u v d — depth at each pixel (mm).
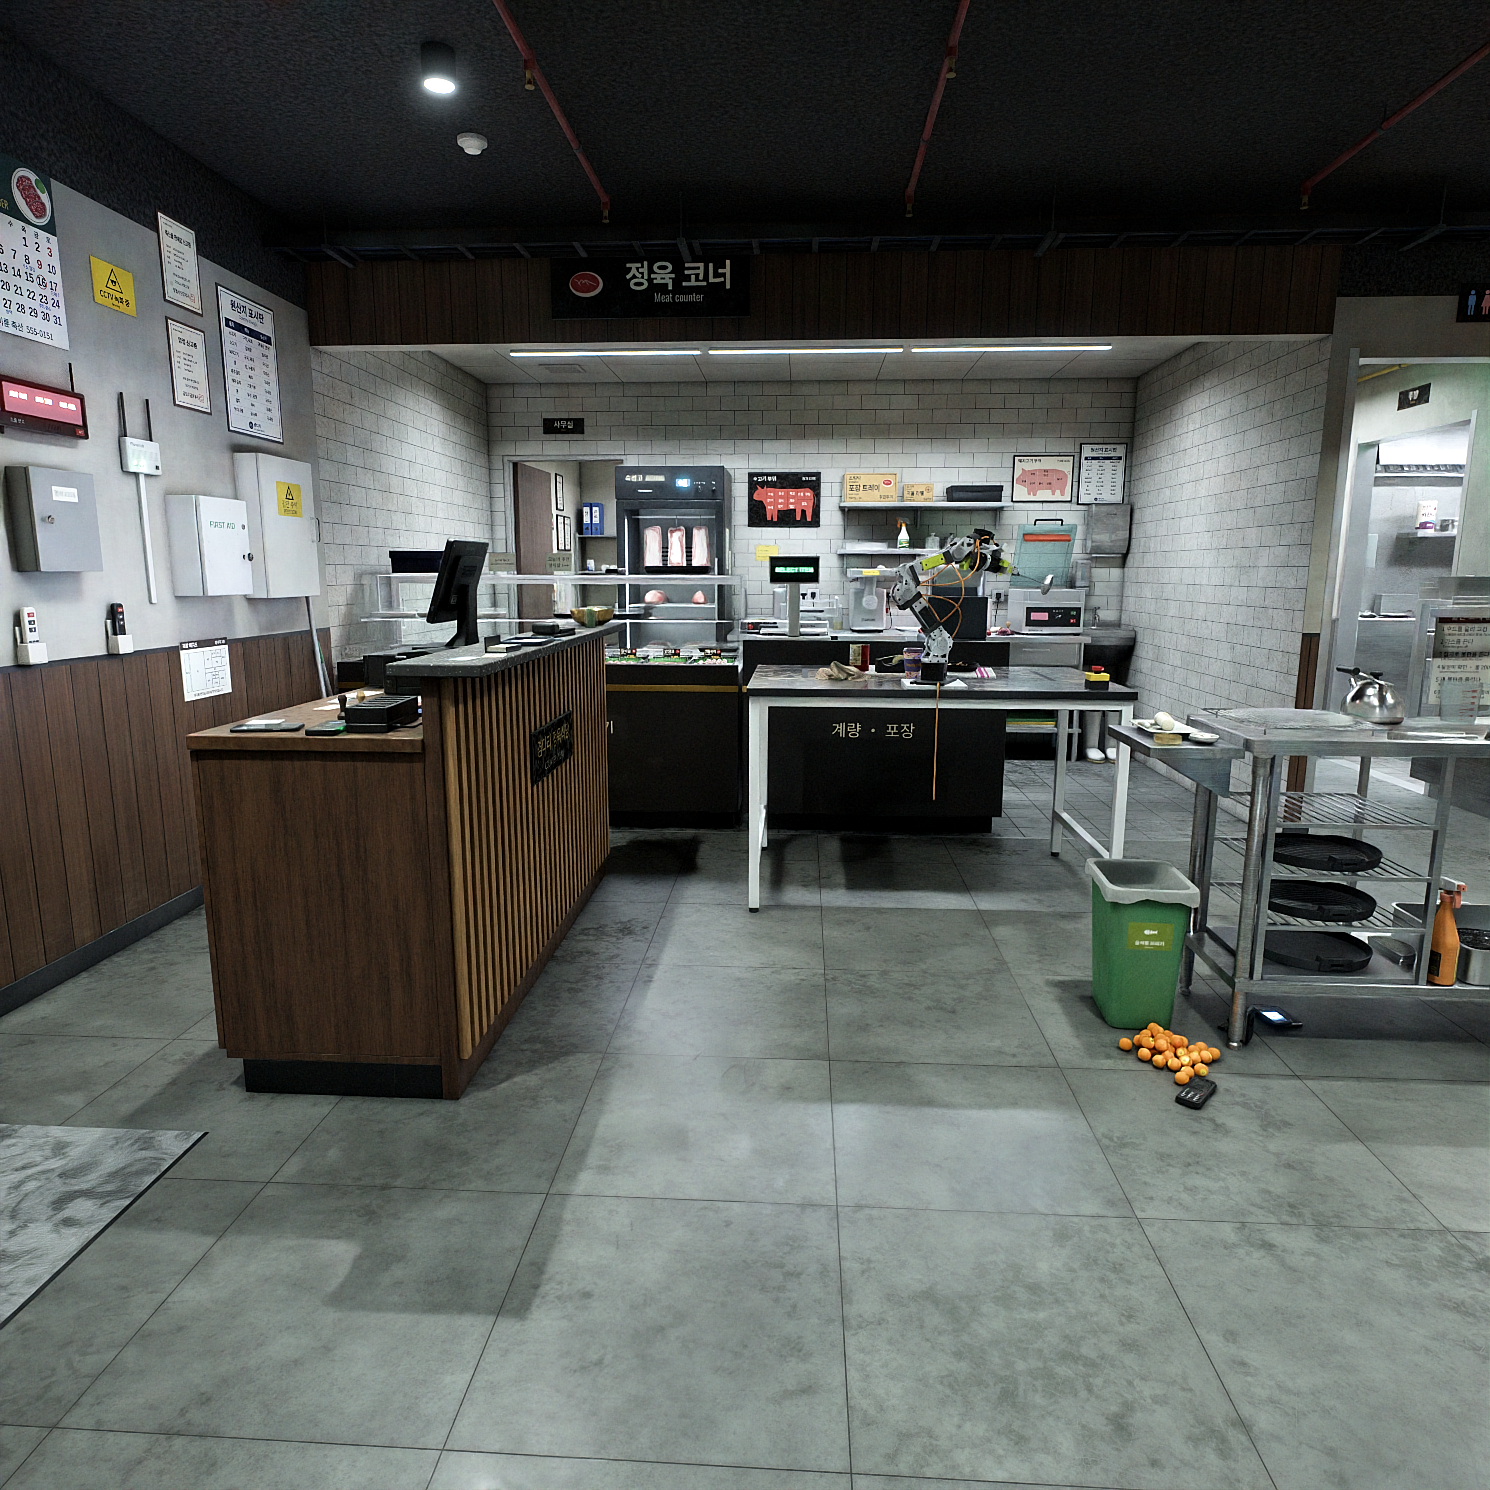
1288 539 4618
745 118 3330
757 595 7176
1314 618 4465
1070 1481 1389
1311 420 4422
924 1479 1392
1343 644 6595
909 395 6869
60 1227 1912
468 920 2381
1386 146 3538
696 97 3182
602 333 4439
